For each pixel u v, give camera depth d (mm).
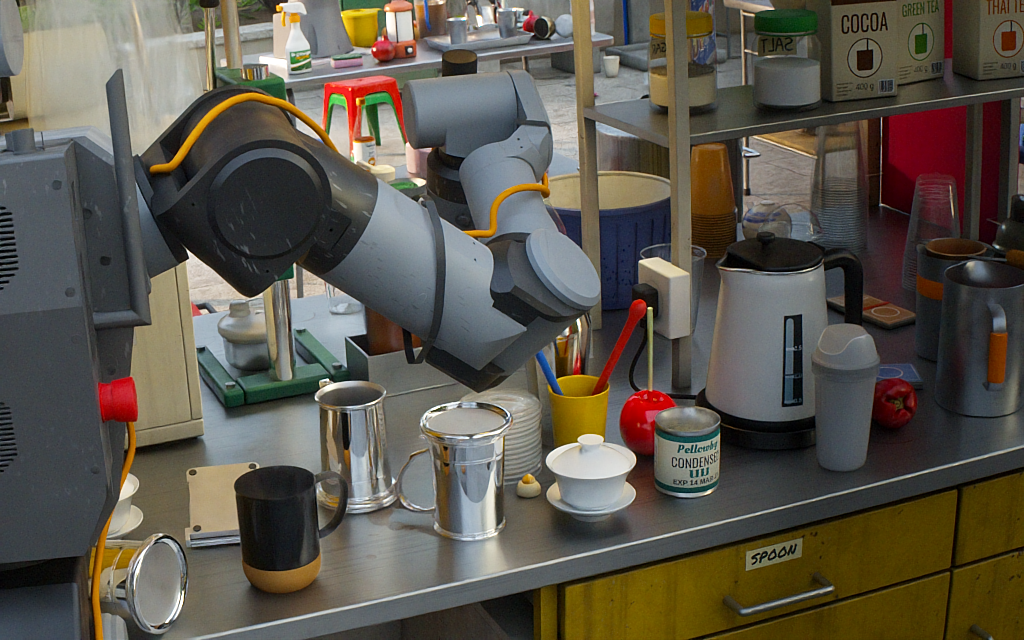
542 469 1847
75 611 1161
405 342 1298
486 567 1641
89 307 1110
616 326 2267
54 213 1031
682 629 1705
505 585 1631
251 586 1673
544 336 1275
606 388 1793
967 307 1775
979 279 1850
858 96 2019
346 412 1773
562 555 1642
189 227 1134
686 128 1906
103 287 1155
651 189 2417
